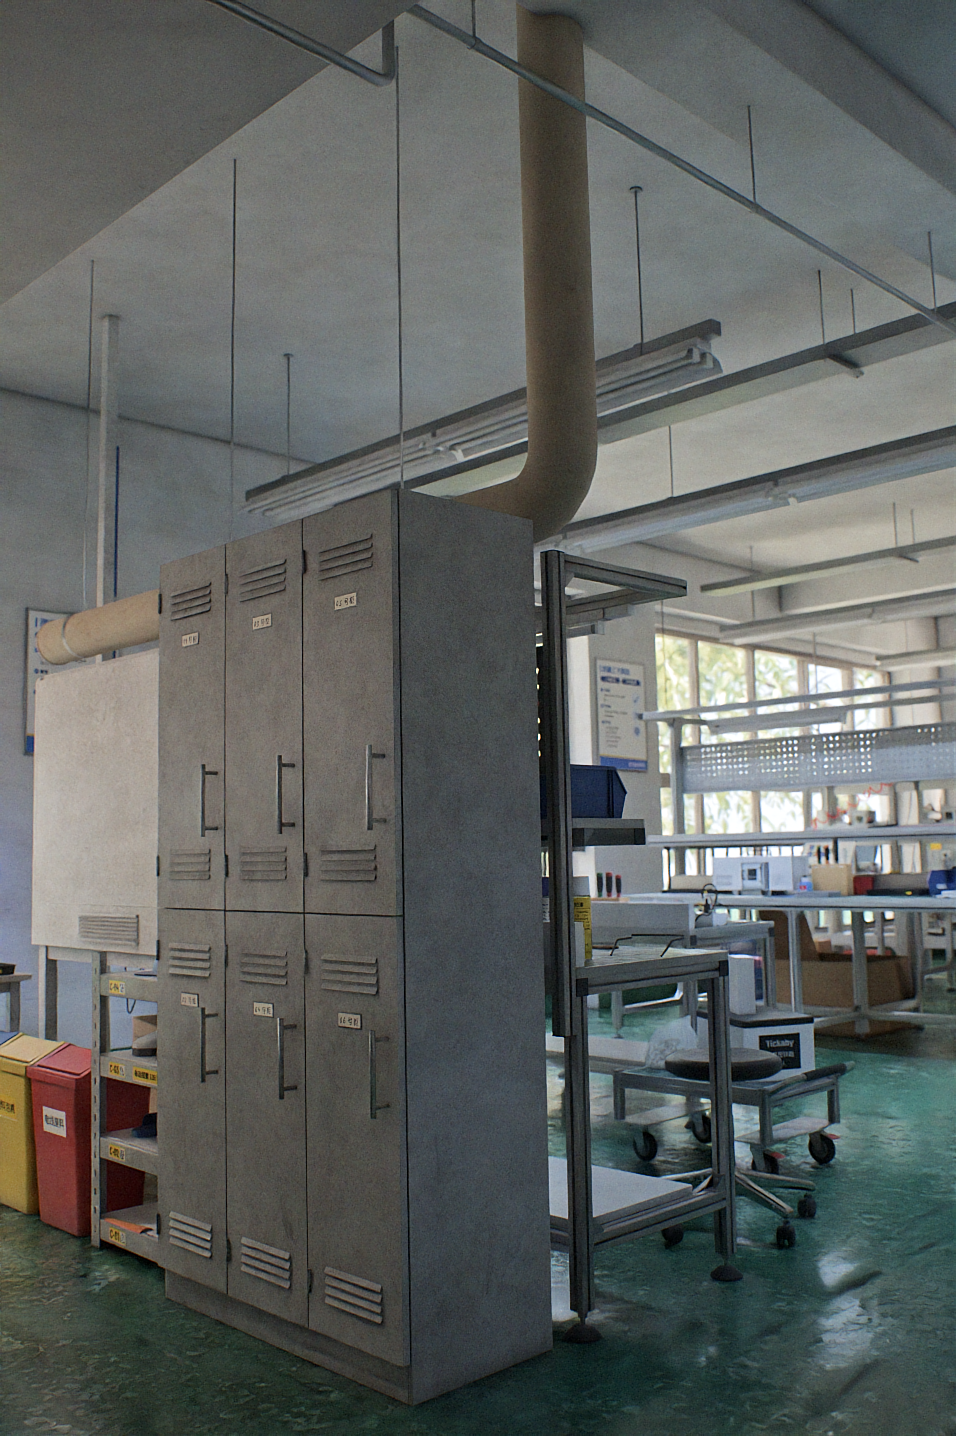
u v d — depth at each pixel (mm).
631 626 9293
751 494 5757
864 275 3797
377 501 2642
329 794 2693
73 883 4525
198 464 6838
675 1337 2748
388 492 2619
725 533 9227
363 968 2575
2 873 5875
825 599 10415
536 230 2999
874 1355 2608
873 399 6486
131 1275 3226
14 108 2645
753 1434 2266
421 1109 2512
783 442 7166
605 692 9008
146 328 5447
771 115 3488
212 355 5764
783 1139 4031
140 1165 3333
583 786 2976
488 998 2667
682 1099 5432
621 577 3068
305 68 2541
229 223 4552
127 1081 3405
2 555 6021
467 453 5038
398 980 2505
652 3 3006
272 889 2816
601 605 3393
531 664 2855
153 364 5851
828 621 9033
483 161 4175
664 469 7647
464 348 5751
